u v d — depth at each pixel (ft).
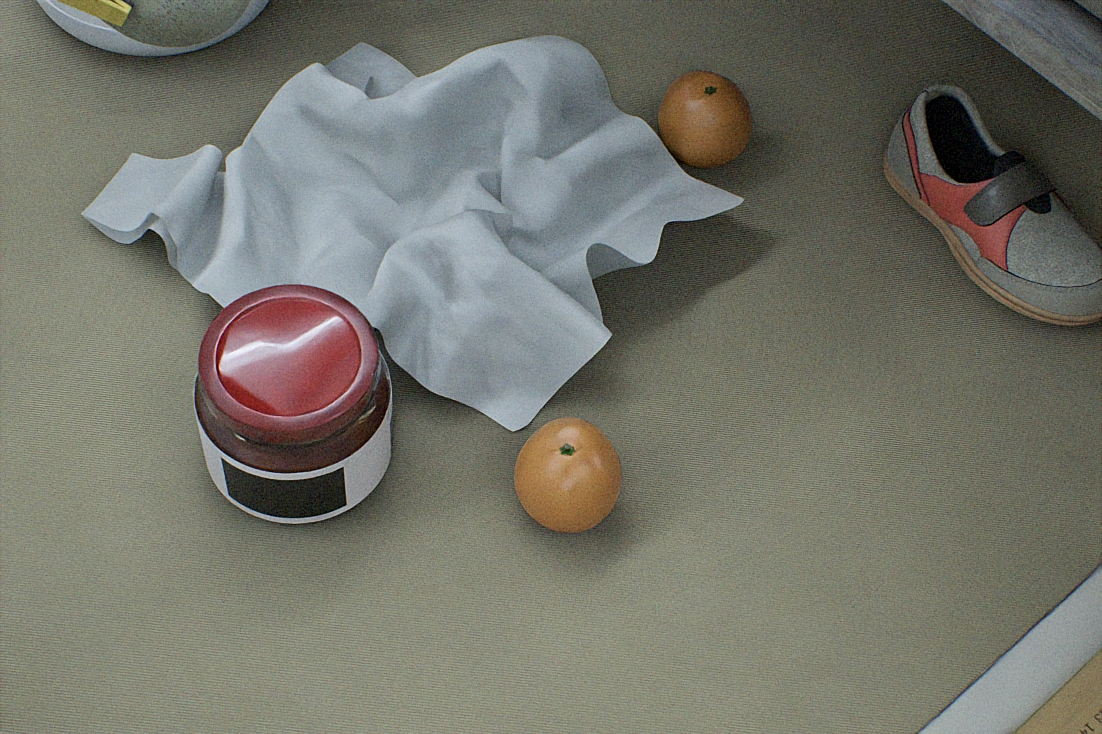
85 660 2.226
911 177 2.739
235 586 2.304
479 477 2.432
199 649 2.247
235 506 2.376
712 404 2.535
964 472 2.497
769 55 2.977
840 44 3.006
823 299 2.667
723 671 2.283
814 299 2.666
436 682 2.244
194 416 2.458
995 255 2.646
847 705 2.267
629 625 2.313
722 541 2.400
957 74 2.983
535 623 2.304
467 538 2.373
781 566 2.383
